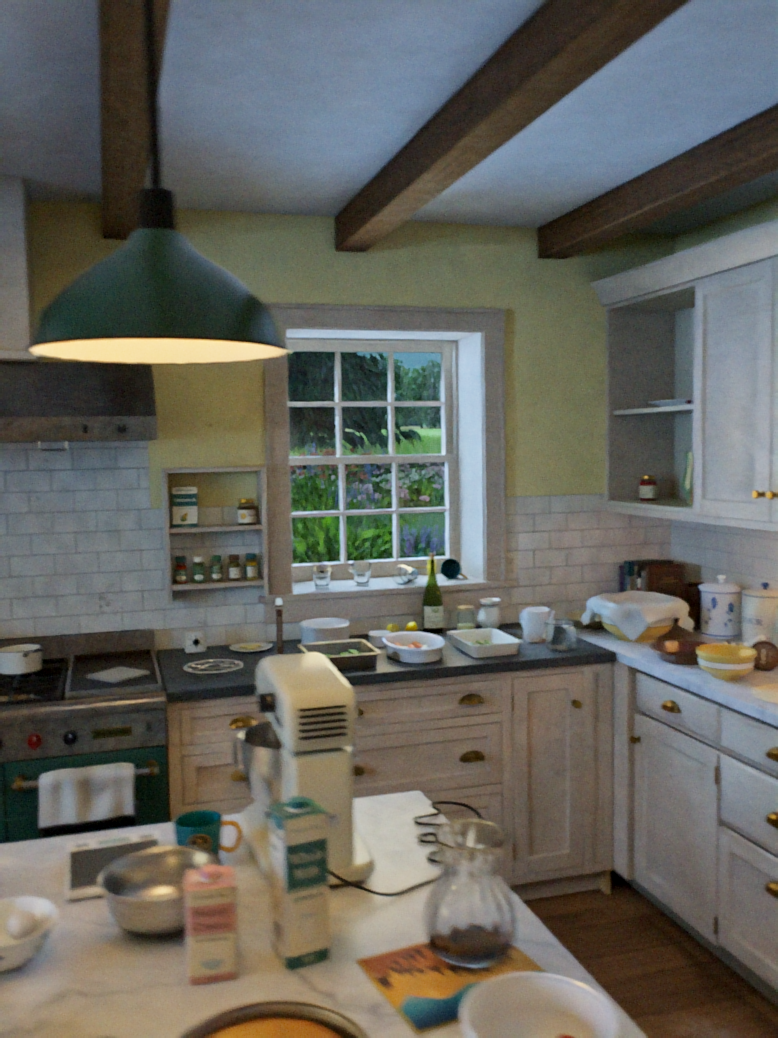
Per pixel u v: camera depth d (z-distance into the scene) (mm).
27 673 3272
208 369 3559
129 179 2673
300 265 3631
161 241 1270
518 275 3891
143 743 2936
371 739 3188
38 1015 1275
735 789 2824
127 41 1776
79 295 1191
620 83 2354
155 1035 1226
